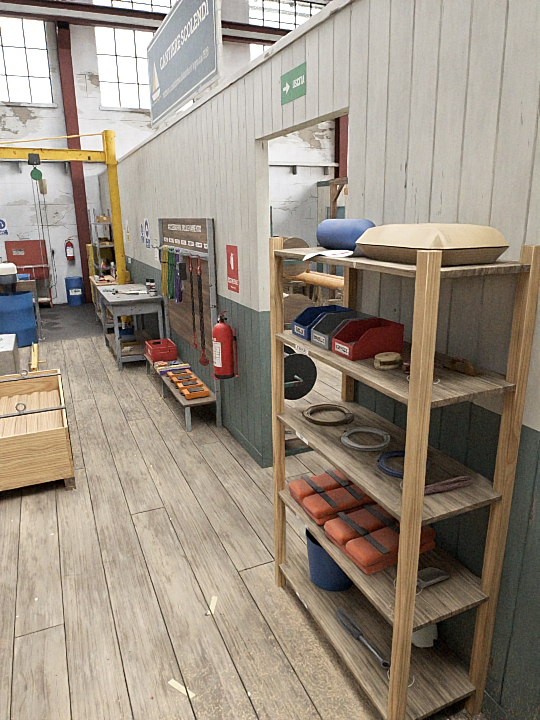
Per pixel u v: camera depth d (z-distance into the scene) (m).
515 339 1.512
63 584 2.643
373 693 1.854
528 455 1.578
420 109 1.815
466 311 1.741
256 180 3.255
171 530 3.091
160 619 2.404
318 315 2.249
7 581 2.669
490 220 1.597
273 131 2.925
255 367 3.683
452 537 1.953
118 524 3.159
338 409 2.351
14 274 7.338
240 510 3.291
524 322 1.476
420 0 1.741
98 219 9.257
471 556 1.869
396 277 2.068
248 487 3.563
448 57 1.663
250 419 3.927
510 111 1.476
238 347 3.970
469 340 1.745
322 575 2.354
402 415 2.149
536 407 1.529
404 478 1.485
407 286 2.011
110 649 2.237
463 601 1.725
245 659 2.176
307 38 2.453
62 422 4.186
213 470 3.809
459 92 1.641
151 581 2.683
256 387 3.717
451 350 1.832
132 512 3.285
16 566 2.785
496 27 1.479
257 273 3.422
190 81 4.264
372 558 1.849
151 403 5.192
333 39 2.256
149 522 3.175
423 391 1.380
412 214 1.929
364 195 2.199
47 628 2.360
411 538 1.507
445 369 1.683
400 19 1.845
